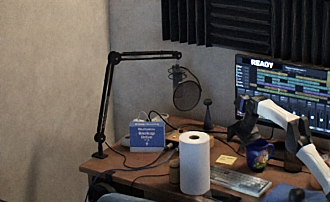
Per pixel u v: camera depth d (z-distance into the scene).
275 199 3.166
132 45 4.109
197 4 3.770
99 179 3.593
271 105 3.158
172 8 3.863
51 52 3.789
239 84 3.614
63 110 3.925
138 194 3.892
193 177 3.205
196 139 3.202
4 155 3.604
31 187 3.794
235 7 3.661
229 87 3.839
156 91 4.097
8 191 3.659
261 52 3.639
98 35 4.089
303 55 3.521
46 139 3.843
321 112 3.416
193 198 3.203
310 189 3.246
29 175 3.770
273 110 3.130
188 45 3.912
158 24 3.982
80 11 3.937
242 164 3.484
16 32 3.565
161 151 3.622
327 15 3.414
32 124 3.740
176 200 3.275
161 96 4.087
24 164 3.729
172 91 4.039
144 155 3.600
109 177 3.422
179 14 3.839
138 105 4.189
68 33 3.880
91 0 4.001
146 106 4.160
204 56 3.875
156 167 3.480
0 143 3.571
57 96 3.871
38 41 3.700
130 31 4.093
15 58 3.582
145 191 3.359
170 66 4.006
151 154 3.608
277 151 3.573
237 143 3.696
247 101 3.232
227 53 3.797
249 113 3.249
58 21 3.803
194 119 4.006
